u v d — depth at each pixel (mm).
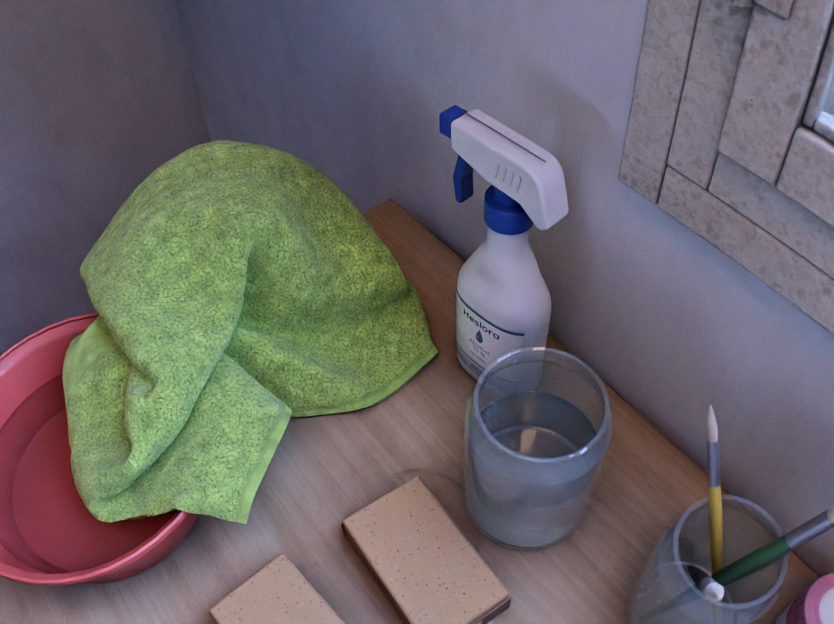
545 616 470
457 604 451
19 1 915
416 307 637
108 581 482
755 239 398
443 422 576
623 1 406
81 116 1091
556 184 437
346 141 817
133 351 478
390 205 748
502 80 539
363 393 583
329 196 608
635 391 593
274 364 555
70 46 1009
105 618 474
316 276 571
